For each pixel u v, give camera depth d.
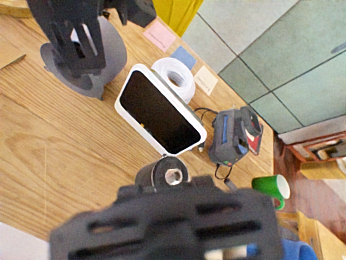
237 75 2.080
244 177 0.545
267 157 0.687
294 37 1.546
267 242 0.093
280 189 0.520
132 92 0.301
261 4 1.445
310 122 2.182
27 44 0.320
